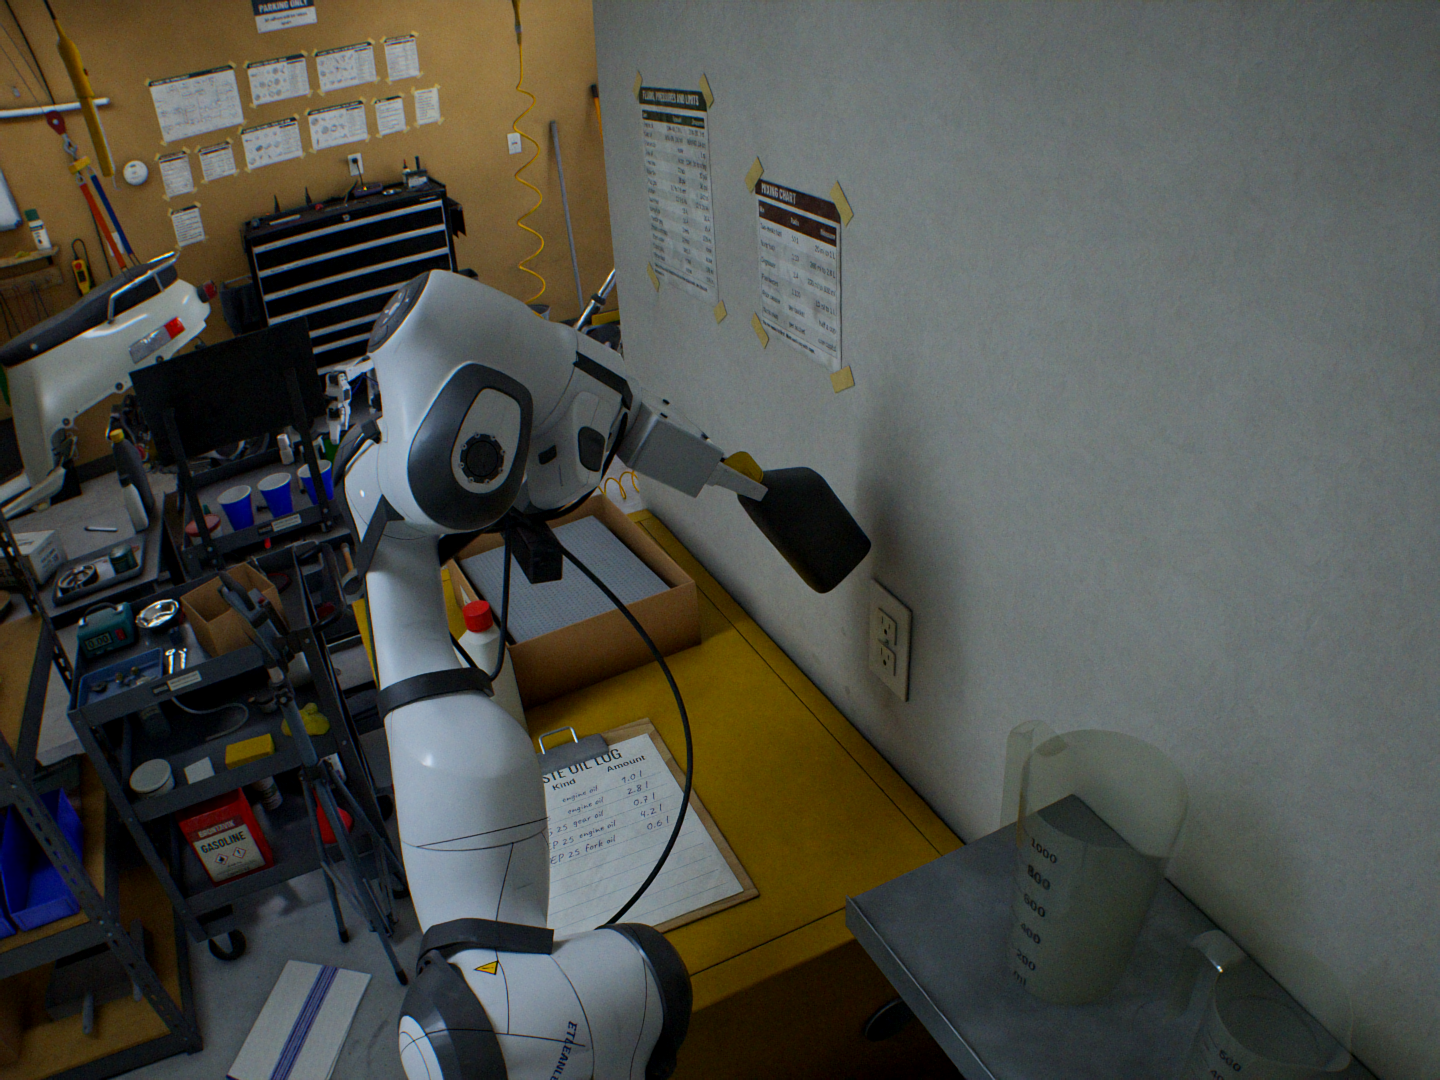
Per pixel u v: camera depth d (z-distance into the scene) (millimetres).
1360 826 577
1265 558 588
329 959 2279
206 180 4270
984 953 718
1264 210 496
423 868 677
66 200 3955
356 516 722
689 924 974
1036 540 790
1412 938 557
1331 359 495
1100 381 666
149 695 1800
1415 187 410
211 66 3987
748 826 1077
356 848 2255
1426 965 550
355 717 2683
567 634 1218
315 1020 2125
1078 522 738
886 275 847
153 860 1976
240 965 2250
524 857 696
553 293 5608
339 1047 2071
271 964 2258
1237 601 620
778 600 1296
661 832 1065
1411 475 474
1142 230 582
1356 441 499
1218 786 688
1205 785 700
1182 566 656
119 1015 1988
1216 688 662
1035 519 783
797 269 975
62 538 2306
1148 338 612
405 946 2318
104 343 3276
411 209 4493
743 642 1341
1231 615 629
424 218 4578
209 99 4064
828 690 1246
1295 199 475
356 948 2309
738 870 1023
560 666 1236
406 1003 623
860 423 972
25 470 3424
